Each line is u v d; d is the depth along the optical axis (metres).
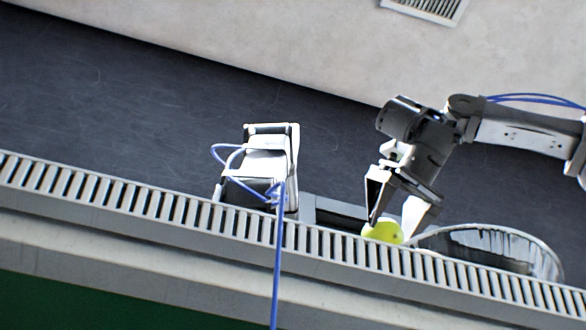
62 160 2.235
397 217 2.508
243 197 0.858
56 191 0.667
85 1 2.709
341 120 2.840
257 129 1.120
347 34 2.762
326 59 2.842
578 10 2.657
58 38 2.661
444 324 0.747
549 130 1.201
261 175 0.884
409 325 0.732
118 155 2.325
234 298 0.709
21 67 2.484
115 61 2.667
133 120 2.467
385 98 2.958
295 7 2.693
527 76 2.859
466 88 2.909
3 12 2.671
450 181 2.774
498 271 0.769
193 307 0.721
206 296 0.709
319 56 2.834
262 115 2.707
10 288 0.792
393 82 2.903
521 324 0.763
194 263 0.706
